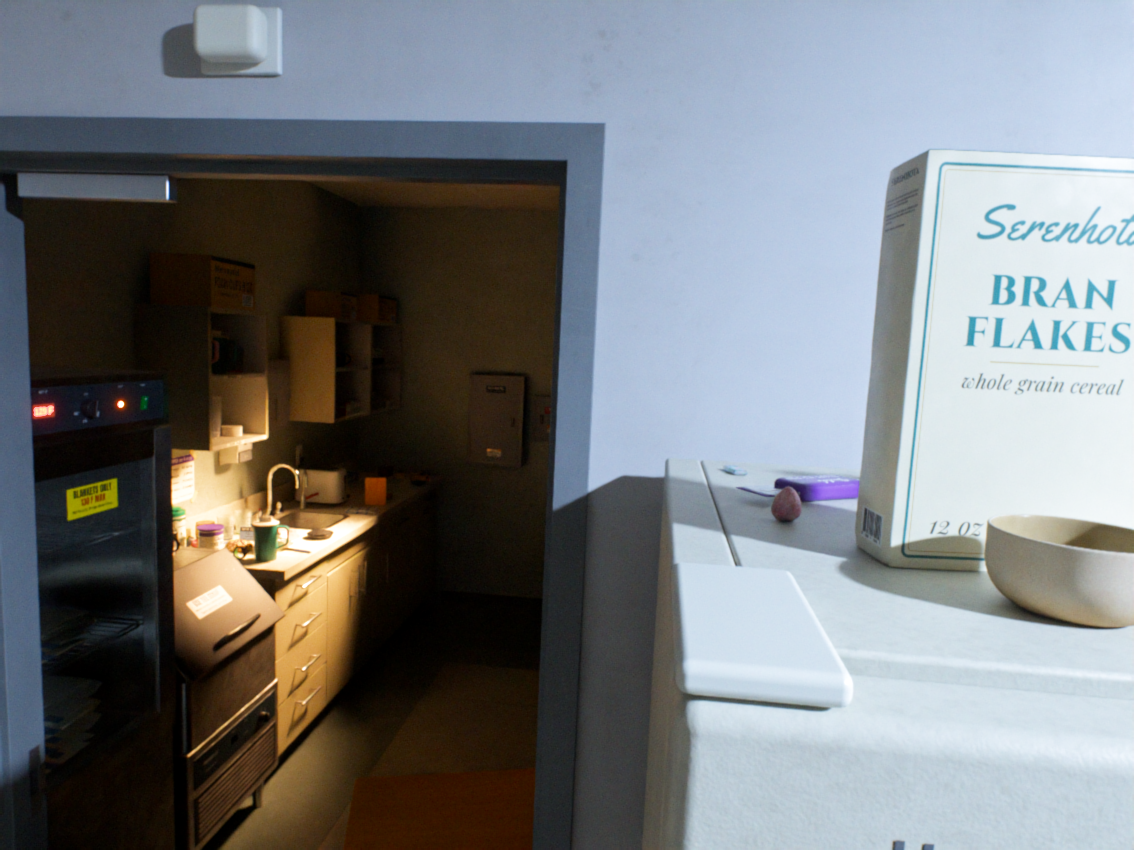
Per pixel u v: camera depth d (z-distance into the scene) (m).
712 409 1.083
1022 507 0.538
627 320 1.083
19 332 1.322
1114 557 0.415
